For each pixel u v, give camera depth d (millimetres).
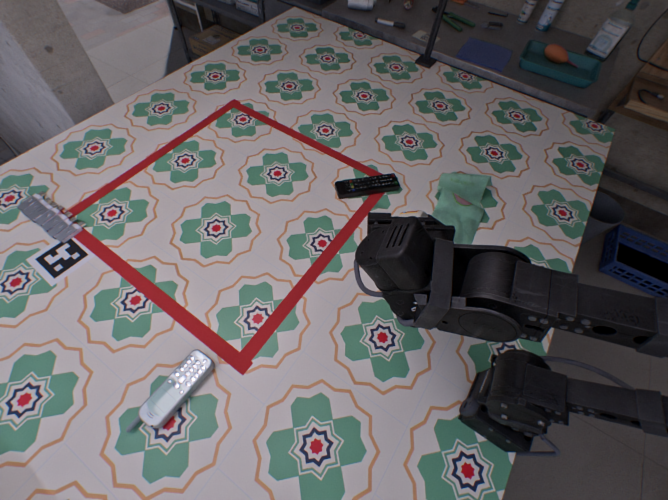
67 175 801
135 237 717
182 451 512
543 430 463
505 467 524
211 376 573
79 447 507
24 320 607
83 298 636
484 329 295
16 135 1681
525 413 411
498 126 1000
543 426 420
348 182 810
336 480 503
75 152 844
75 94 934
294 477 502
